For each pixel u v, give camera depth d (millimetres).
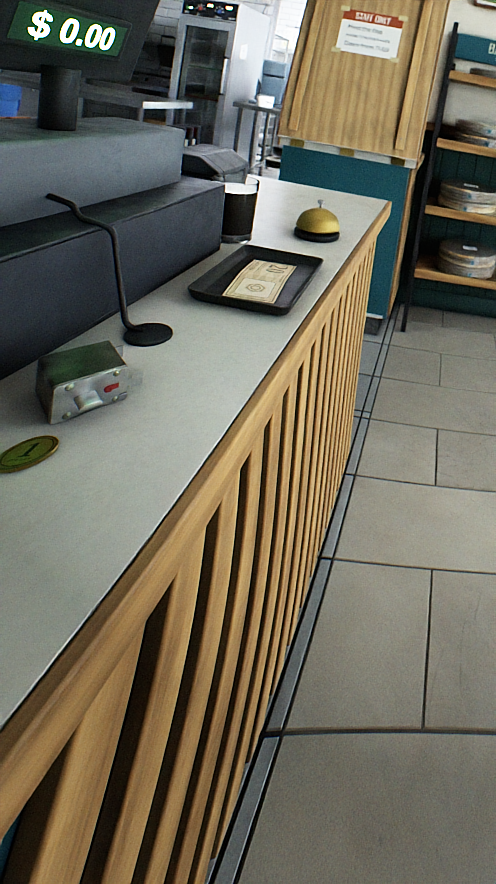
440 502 1346
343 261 752
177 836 473
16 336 332
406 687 868
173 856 475
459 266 2456
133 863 365
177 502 262
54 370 309
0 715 181
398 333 2414
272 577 586
